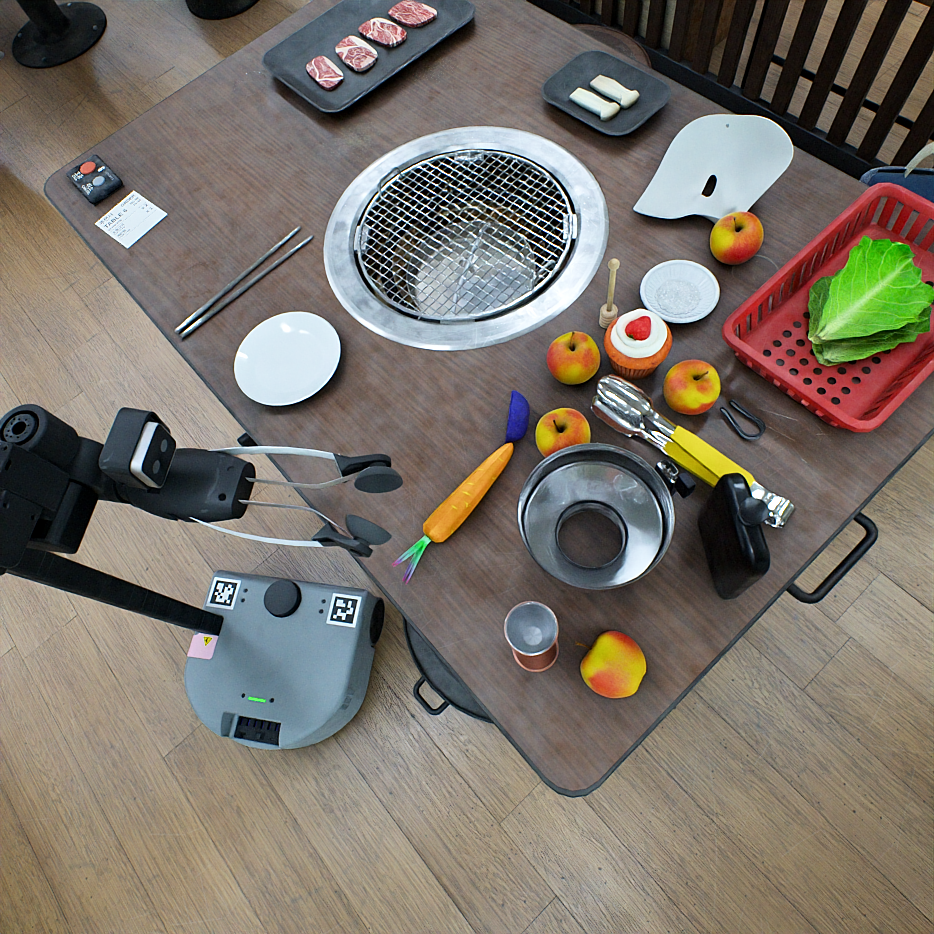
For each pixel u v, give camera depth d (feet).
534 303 2.674
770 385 2.401
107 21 8.087
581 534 2.267
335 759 4.295
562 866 3.890
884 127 5.154
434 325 2.695
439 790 4.142
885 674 4.078
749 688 4.145
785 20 6.541
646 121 3.013
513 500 2.350
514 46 3.342
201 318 2.854
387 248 2.910
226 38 7.630
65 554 5.166
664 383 2.328
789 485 2.242
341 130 3.256
